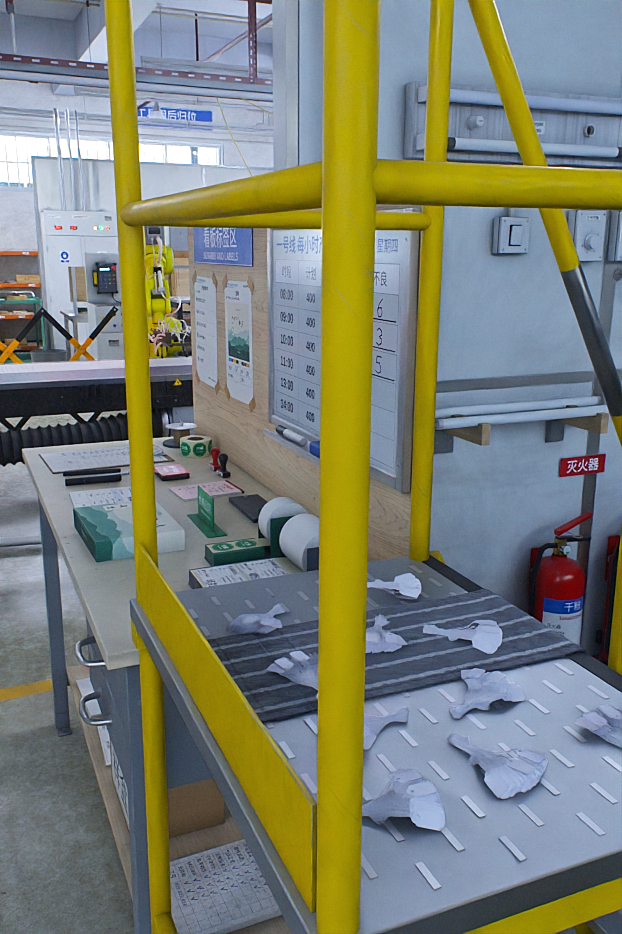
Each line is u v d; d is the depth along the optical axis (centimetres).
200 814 184.4
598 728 74.0
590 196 47.5
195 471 216.5
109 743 215.9
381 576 110.7
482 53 199.7
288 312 174.8
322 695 49.0
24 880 195.9
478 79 200.8
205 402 243.9
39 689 278.9
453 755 71.8
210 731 75.1
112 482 205.9
